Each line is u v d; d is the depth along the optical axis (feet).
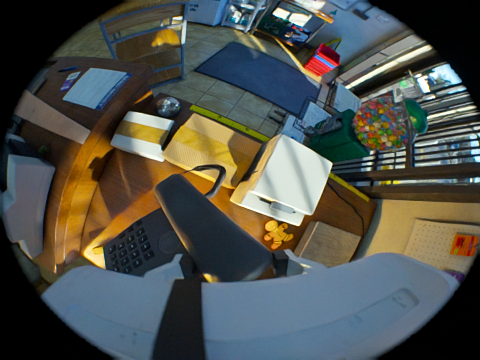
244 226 1.624
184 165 1.177
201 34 4.013
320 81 5.432
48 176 0.610
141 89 1.078
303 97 5.048
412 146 1.684
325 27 3.582
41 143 0.614
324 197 1.920
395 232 1.726
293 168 1.217
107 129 0.996
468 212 0.635
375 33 2.494
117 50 1.913
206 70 4.091
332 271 0.215
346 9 1.854
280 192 1.181
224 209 1.574
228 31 4.339
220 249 0.323
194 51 3.972
